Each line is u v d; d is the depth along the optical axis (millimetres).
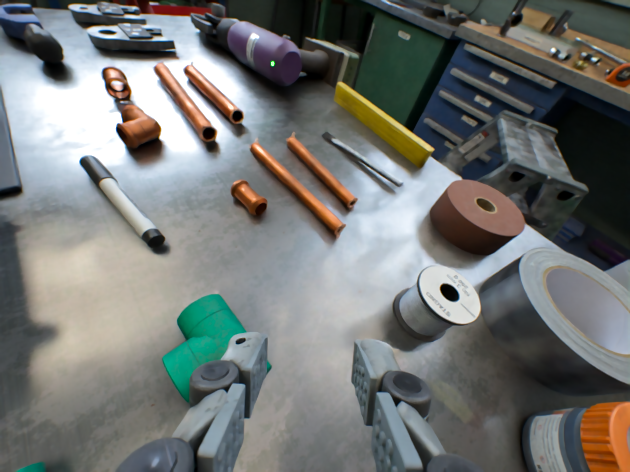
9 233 207
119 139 303
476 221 272
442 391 194
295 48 418
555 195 689
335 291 230
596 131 1474
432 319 194
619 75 954
